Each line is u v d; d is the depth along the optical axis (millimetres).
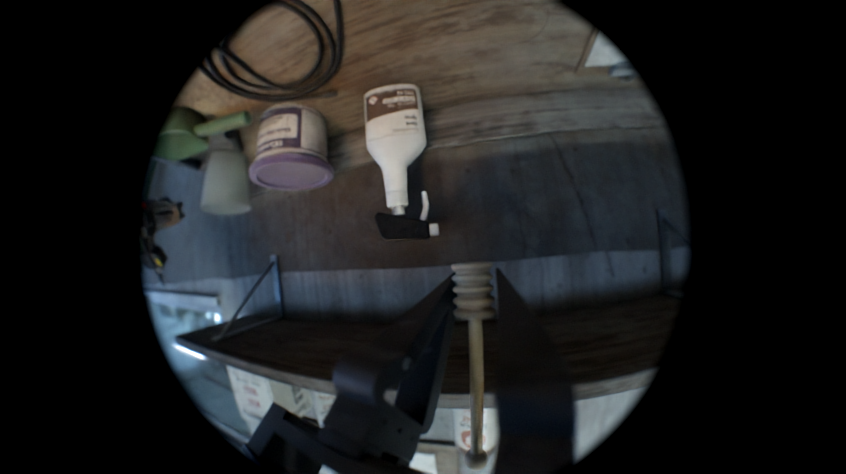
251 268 572
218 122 271
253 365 273
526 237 396
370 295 474
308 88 316
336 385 70
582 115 349
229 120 271
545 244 386
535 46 258
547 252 385
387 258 464
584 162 368
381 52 268
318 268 508
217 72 225
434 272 440
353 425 59
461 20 221
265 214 560
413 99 338
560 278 379
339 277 494
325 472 493
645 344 191
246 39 193
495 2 192
